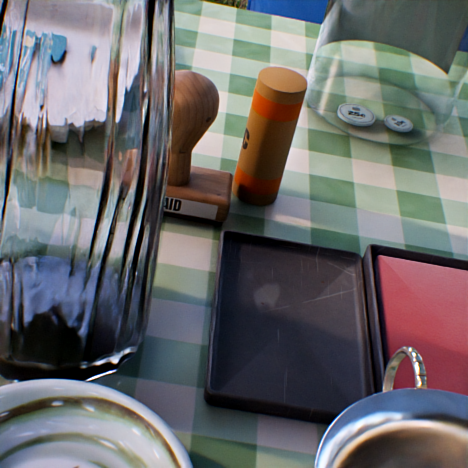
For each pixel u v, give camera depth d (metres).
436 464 0.317
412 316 0.429
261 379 0.396
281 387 0.394
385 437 0.305
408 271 0.455
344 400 0.395
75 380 0.349
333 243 0.484
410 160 0.564
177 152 0.458
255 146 0.475
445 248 0.500
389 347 0.411
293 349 0.413
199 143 0.535
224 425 0.376
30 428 0.343
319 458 0.279
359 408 0.298
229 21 0.666
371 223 0.505
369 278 0.445
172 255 0.452
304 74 0.625
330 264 0.466
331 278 0.457
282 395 0.391
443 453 0.314
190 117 0.436
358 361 0.415
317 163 0.542
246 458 0.365
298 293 0.444
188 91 0.434
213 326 0.407
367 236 0.495
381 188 0.534
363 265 0.462
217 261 0.446
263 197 0.493
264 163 0.479
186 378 0.392
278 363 0.405
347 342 0.424
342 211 0.509
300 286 0.448
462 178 0.559
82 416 0.348
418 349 0.413
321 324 0.430
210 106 0.438
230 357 0.402
